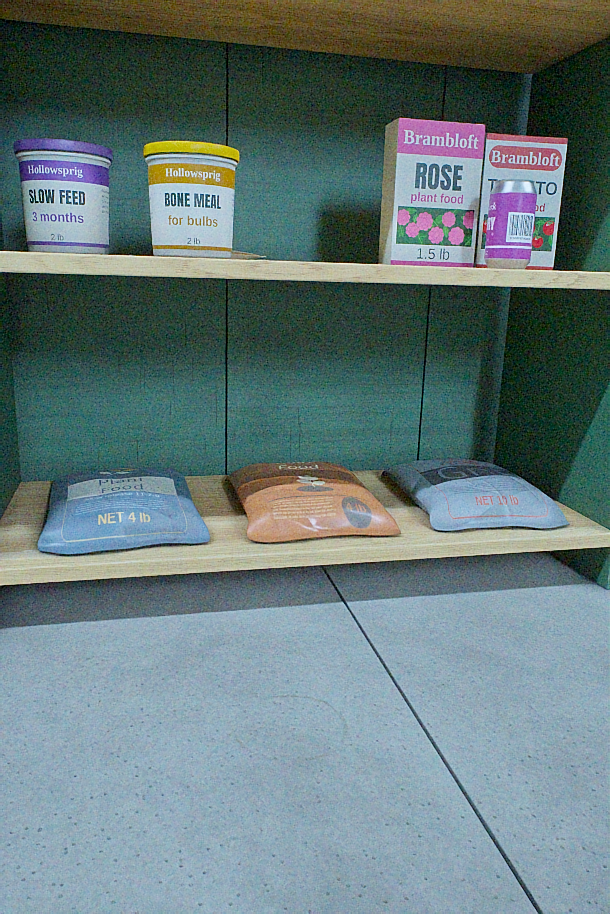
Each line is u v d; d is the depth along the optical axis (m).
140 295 1.288
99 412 1.323
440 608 1.072
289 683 0.863
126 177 1.234
